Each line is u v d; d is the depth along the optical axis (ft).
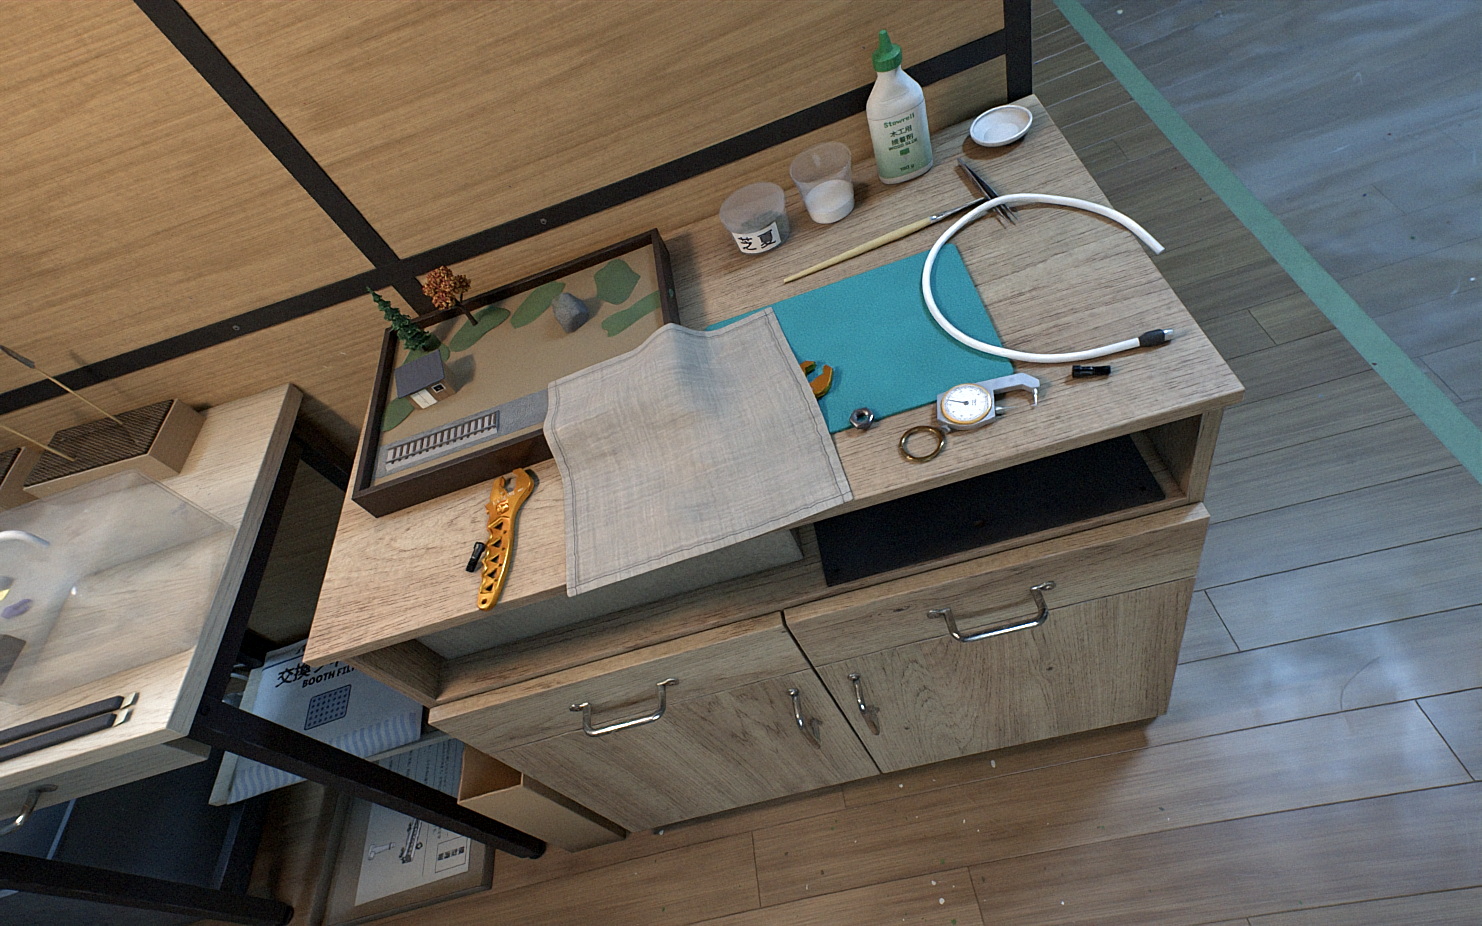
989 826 3.787
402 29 2.496
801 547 2.683
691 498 2.262
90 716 2.641
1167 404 1.989
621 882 4.159
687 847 4.152
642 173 2.921
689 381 2.417
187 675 2.643
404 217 2.960
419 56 2.557
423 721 4.294
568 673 2.751
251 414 3.405
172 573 2.952
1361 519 4.092
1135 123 6.269
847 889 3.821
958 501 2.612
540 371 2.710
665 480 2.343
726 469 2.272
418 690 2.752
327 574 2.564
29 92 2.541
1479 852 3.275
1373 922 3.242
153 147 2.691
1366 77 5.791
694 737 3.246
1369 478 4.196
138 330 3.214
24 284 3.019
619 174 2.924
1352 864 3.354
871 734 3.467
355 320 3.283
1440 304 4.637
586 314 2.774
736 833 4.115
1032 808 3.777
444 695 2.823
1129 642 3.024
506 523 2.425
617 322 2.727
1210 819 3.562
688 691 2.902
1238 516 4.273
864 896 3.781
